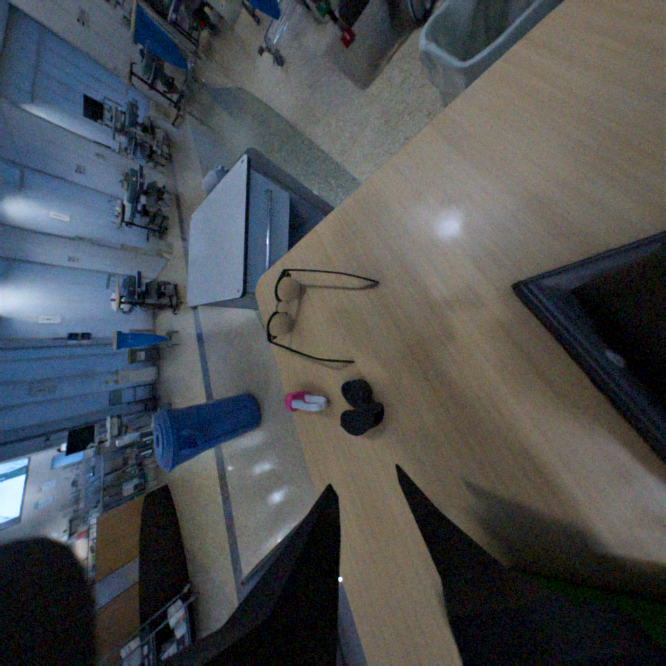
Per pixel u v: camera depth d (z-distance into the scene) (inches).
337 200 55.64
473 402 6.58
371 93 49.61
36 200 180.81
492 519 6.17
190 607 117.29
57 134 158.41
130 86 260.39
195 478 122.50
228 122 108.30
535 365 5.68
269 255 19.31
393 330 8.45
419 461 7.60
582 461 5.08
